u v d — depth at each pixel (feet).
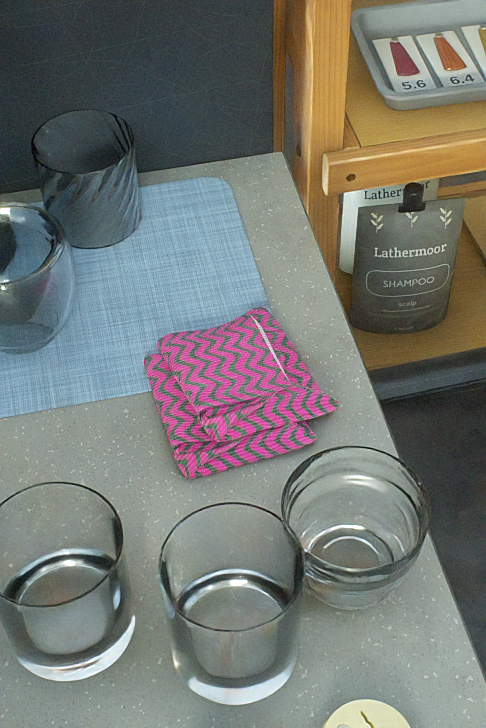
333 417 2.667
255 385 2.624
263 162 3.285
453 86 3.859
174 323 2.867
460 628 2.306
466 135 3.820
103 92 3.040
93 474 2.572
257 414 2.583
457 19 4.245
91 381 2.746
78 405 2.704
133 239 3.073
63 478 2.566
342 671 2.249
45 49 2.906
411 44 4.145
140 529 2.474
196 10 2.917
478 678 2.235
